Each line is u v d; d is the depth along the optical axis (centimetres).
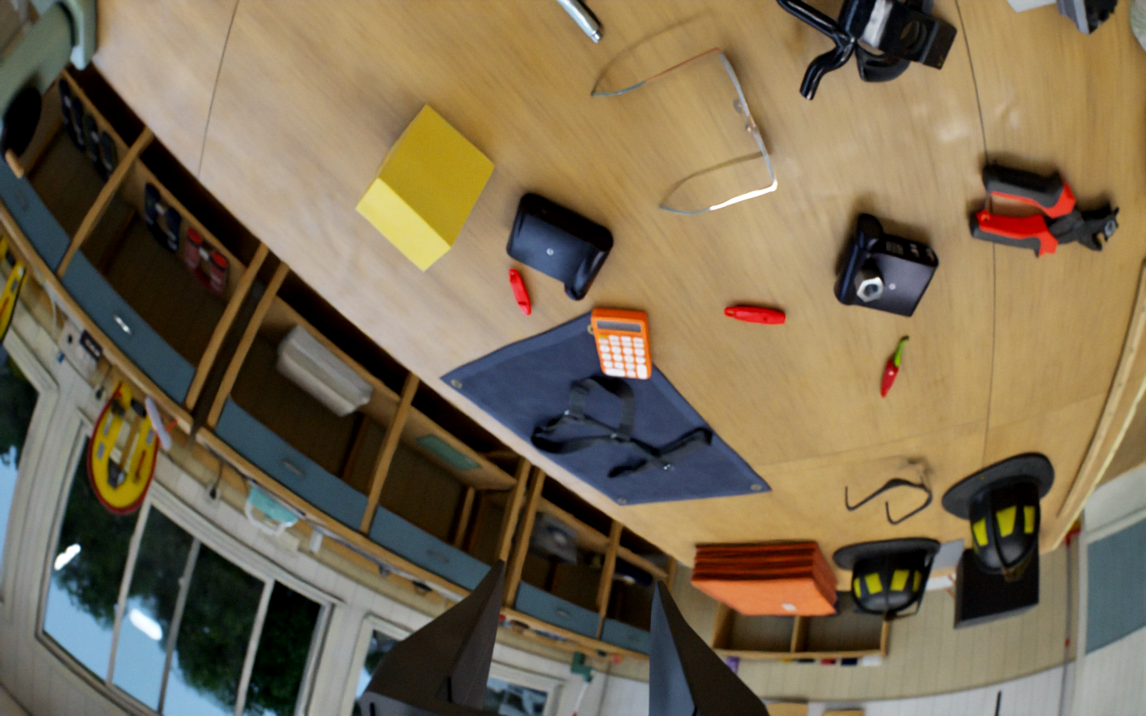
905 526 98.3
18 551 79.8
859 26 25.4
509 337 78.3
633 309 64.8
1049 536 86.7
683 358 70.0
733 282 55.8
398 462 285.1
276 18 40.3
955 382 55.2
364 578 250.5
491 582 16.1
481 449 321.2
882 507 92.4
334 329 248.5
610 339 68.4
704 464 95.1
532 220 52.8
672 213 50.8
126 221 162.2
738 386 71.6
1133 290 27.0
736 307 58.0
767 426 78.1
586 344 73.7
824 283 51.2
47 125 113.1
